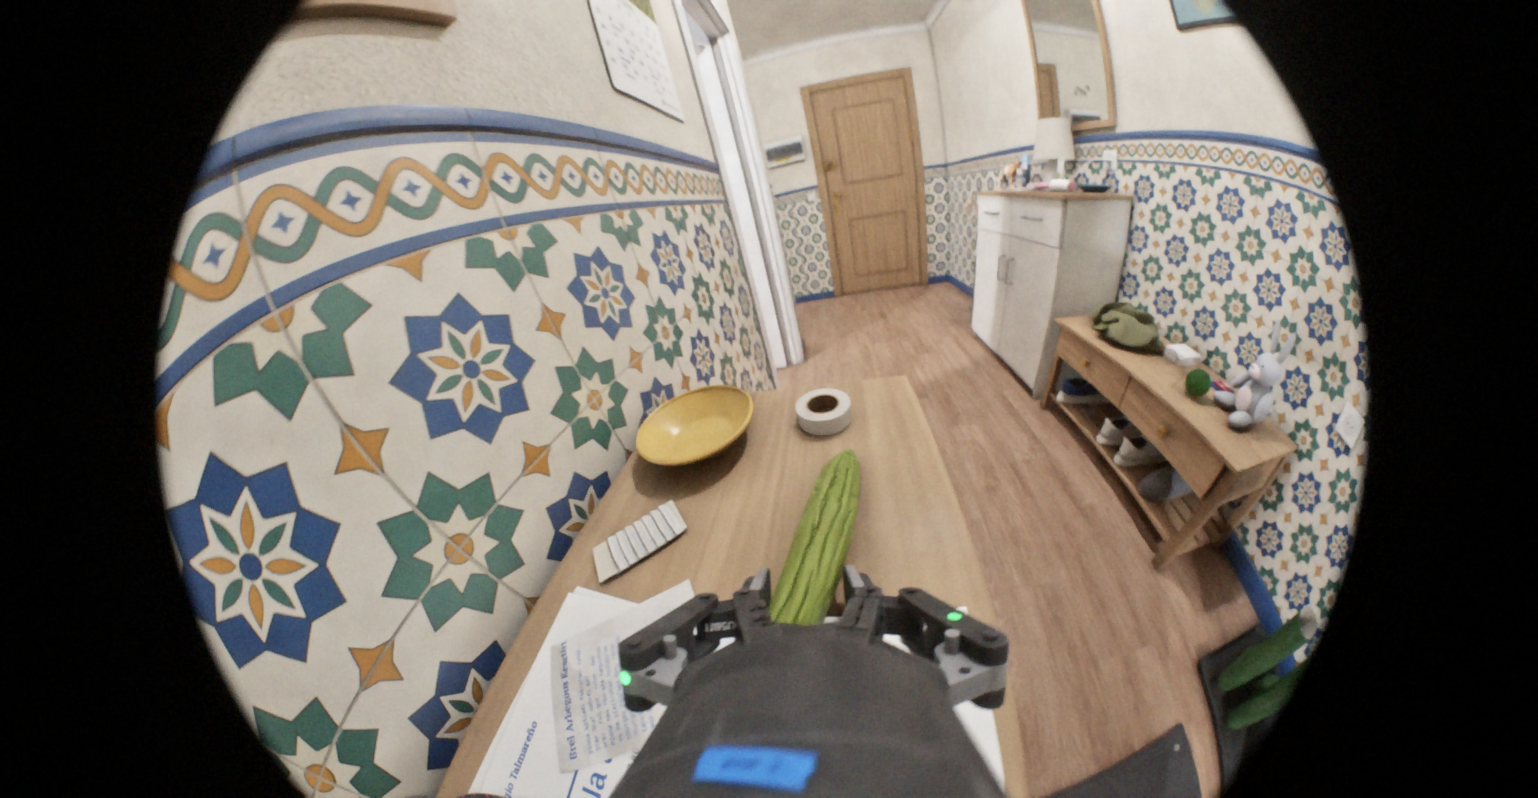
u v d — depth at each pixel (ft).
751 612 0.355
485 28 0.521
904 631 0.377
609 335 1.210
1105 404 3.314
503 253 0.757
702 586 0.675
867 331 7.873
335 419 0.355
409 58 0.349
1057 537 2.540
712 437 1.143
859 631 0.278
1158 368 2.074
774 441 1.065
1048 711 1.424
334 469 0.341
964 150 6.606
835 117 7.801
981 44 4.079
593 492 1.042
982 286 5.464
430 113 0.457
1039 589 2.226
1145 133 1.803
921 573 0.579
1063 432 3.576
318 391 0.324
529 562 0.752
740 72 4.123
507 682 0.508
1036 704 1.508
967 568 0.555
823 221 9.680
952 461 3.807
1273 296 0.886
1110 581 1.964
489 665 0.550
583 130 1.023
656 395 1.502
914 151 7.896
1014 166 3.976
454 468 0.599
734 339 2.725
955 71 5.515
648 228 1.529
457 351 0.631
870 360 6.566
